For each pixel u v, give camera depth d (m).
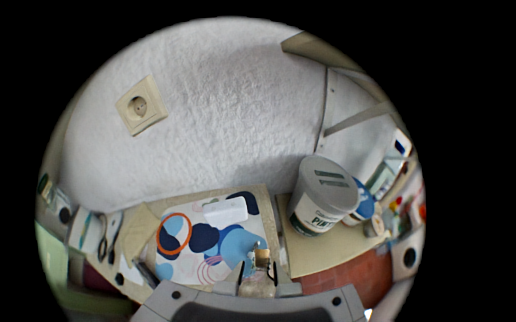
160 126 0.122
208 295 0.057
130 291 0.160
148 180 0.219
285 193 0.267
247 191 0.236
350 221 0.162
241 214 0.179
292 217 0.204
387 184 0.074
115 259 0.210
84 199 0.228
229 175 0.226
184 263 0.182
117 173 0.180
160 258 0.193
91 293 0.337
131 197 0.267
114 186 0.214
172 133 0.137
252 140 0.158
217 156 0.185
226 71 0.063
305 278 0.787
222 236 0.197
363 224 0.171
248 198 0.227
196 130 0.139
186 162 0.192
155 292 0.055
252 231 0.192
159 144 0.149
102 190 0.215
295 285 0.061
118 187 0.221
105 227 0.296
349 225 0.172
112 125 0.082
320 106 0.082
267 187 0.256
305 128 0.124
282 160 0.188
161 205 0.269
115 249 0.228
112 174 0.177
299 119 0.113
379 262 0.469
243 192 0.236
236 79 0.074
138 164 0.175
